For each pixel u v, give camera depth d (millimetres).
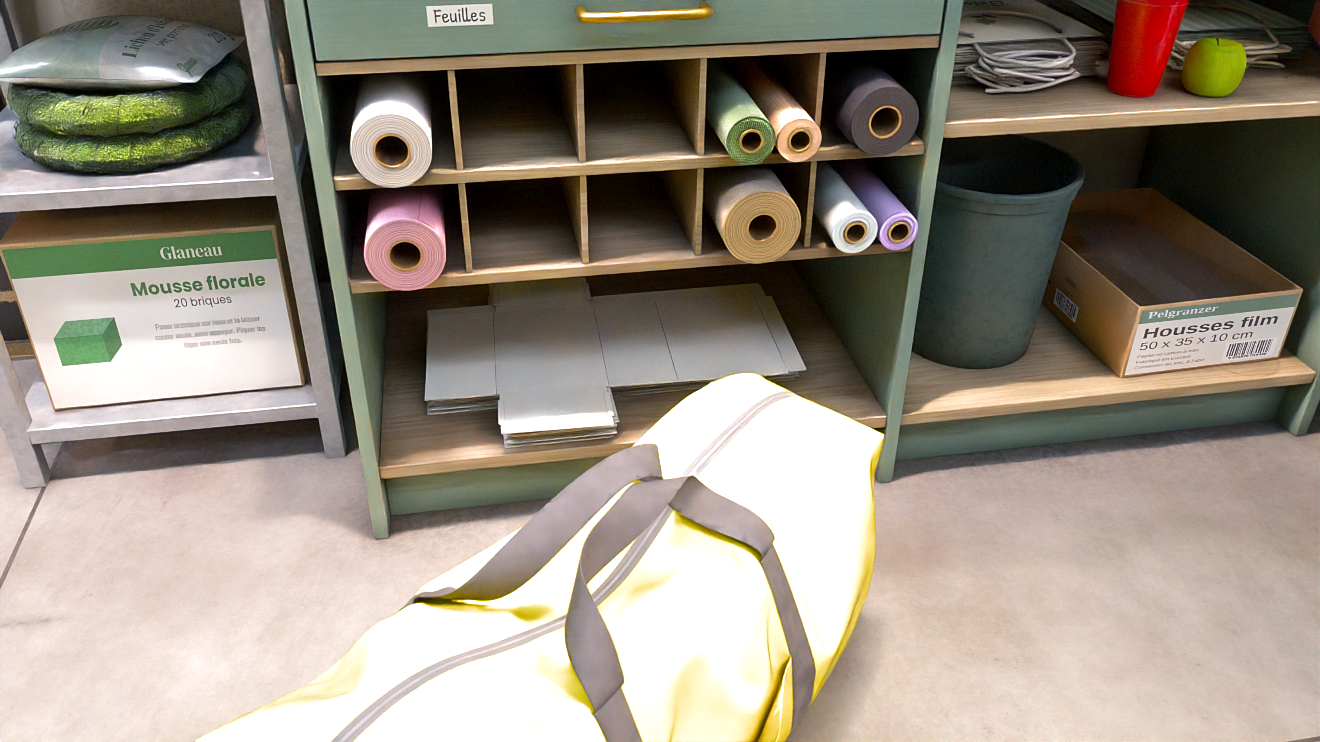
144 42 1466
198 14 1740
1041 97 1475
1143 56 1441
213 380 1664
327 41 1195
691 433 1207
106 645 1387
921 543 1565
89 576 1491
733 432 1202
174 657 1372
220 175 1479
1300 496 1663
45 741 1263
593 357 1673
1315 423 1825
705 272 1995
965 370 1726
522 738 911
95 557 1522
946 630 1424
